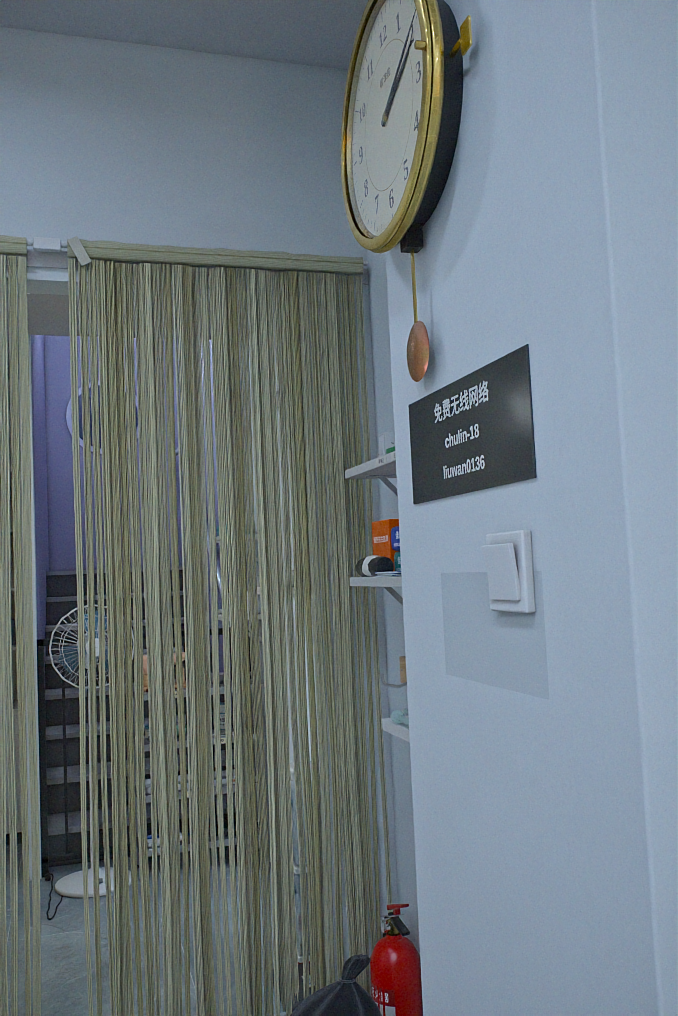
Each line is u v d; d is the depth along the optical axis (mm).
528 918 960
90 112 2427
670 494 790
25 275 2299
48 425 7053
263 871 2353
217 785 2347
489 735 1040
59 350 7122
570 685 869
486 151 1014
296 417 2479
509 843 998
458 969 1139
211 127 2523
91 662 2271
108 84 2448
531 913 954
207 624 2374
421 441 1210
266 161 2562
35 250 2323
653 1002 755
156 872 2287
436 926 1206
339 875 2412
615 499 791
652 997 756
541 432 911
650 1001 759
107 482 2314
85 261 2333
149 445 2372
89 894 3707
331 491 2489
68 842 4040
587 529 834
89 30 2410
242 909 2334
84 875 2224
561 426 874
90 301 2339
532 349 925
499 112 982
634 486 779
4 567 2230
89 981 2207
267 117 2574
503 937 1017
